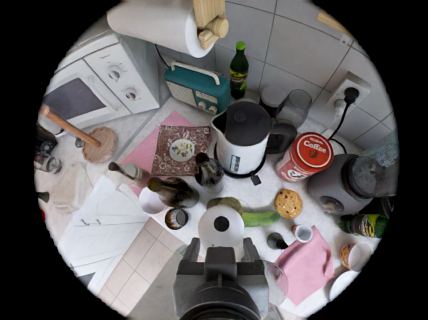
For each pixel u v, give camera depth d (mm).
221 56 589
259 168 523
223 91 503
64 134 664
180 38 225
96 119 613
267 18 377
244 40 476
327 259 432
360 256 414
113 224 845
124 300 1157
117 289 1192
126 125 645
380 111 383
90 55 371
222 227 194
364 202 356
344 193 374
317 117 565
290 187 515
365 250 399
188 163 556
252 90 650
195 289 111
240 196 518
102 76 444
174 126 612
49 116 380
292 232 447
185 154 569
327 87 444
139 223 1123
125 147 610
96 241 769
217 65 643
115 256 1062
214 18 224
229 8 406
